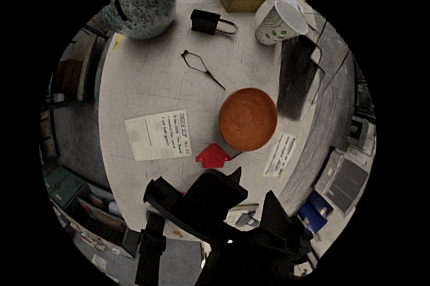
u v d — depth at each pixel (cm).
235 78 21.3
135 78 18.9
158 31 13.3
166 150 24.9
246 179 30.4
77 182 98.6
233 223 36.2
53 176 65.0
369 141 90.4
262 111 21.9
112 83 18.2
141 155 24.7
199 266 96.0
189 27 16.3
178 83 20.6
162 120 22.6
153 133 23.3
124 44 15.3
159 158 25.4
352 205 65.0
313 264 107.2
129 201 29.8
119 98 19.7
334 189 123.6
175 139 24.3
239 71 20.8
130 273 52.3
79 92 63.8
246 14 15.3
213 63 19.9
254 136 23.4
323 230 169.2
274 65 20.6
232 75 21.0
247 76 21.3
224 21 12.8
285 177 32.8
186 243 131.6
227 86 21.8
